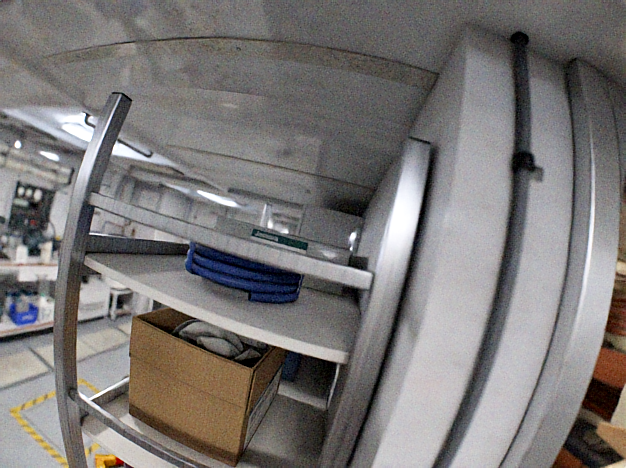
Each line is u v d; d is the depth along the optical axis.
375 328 0.249
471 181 0.198
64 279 0.254
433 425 0.177
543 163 0.199
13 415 0.678
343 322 0.411
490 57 0.211
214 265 0.370
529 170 0.185
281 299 0.415
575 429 1.572
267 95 0.488
